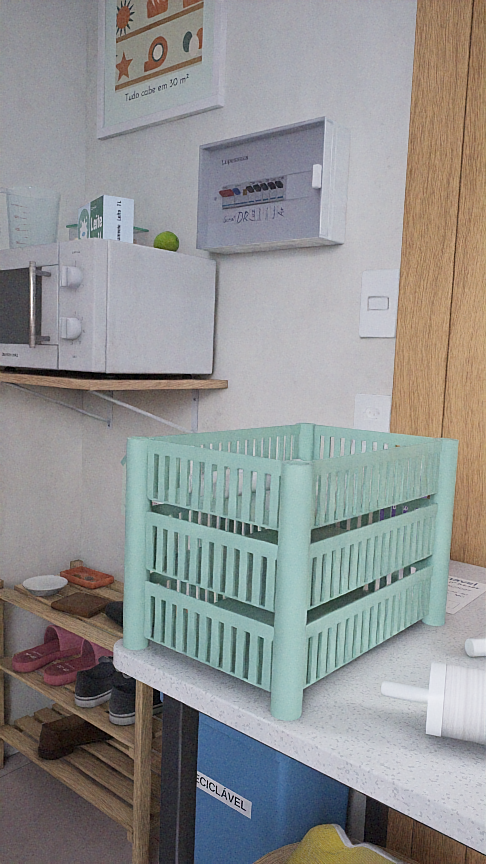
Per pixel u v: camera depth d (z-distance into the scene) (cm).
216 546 64.9
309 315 137.3
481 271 107.4
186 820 75.5
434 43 110.0
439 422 113.5
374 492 68.6
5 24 159.8
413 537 76.6
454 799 49.6
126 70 166.2
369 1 124.5
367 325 127.7
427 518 78.9
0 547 173.0
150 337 135.7
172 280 138.6
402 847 123.2
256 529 87.9
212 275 147.3
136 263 131.1
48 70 169.4
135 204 168.7
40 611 155.5
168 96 157.6
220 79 146.5
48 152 171.7
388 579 99.0
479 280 107.7
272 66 139.4
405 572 85.6
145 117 161.7
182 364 143.2
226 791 122.1
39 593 163.5
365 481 67.1
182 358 143.0
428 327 113.7
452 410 111.9
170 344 140.0
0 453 170.3
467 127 107.4
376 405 127.6
